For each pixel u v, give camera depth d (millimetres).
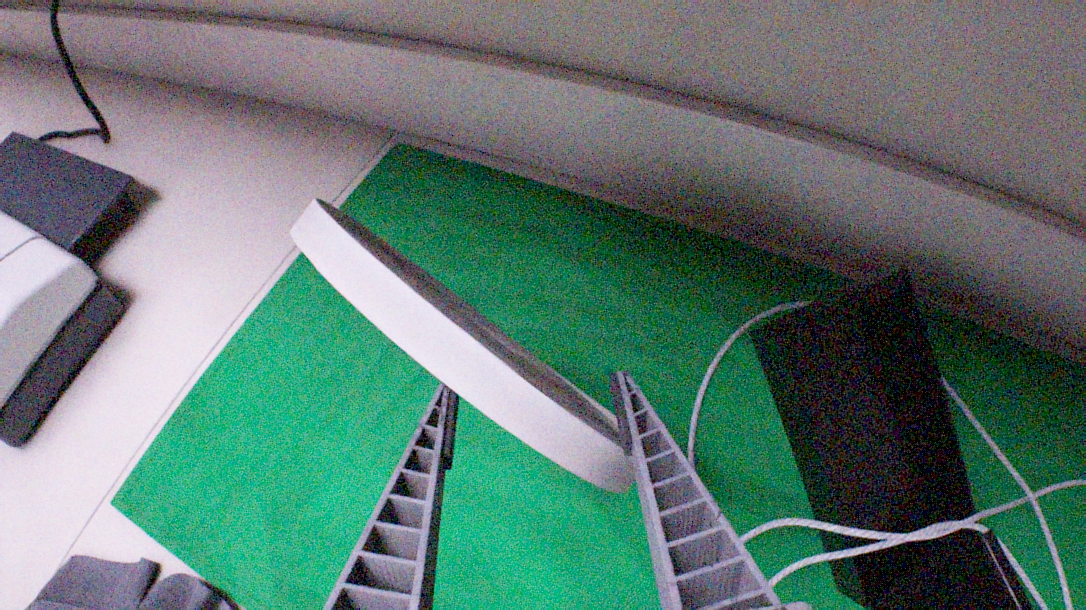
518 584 329
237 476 380
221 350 434
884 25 300
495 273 440
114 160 580
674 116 395
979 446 332
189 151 565
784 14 325
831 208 387
